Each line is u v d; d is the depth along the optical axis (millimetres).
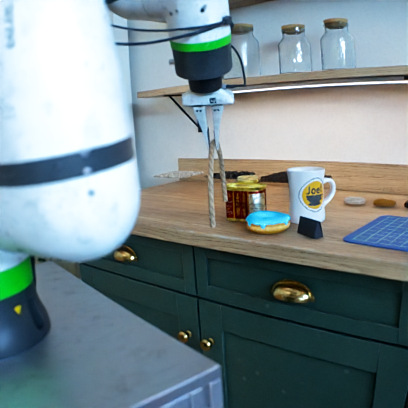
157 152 1851
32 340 458
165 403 374
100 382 390
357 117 1274
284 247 830
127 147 343
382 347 780
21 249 351
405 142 1194
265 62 1436
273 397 993
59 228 316
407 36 1116
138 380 393
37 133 291
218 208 1196
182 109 1580
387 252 738
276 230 901
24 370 408
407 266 679
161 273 1149
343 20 1109
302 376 926
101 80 309
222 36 664
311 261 797
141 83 1831
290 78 1165
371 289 784
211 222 800
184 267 1081
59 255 337
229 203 1039
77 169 306
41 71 281
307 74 1130
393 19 1129
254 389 1027
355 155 1305
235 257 971
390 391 782
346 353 835
